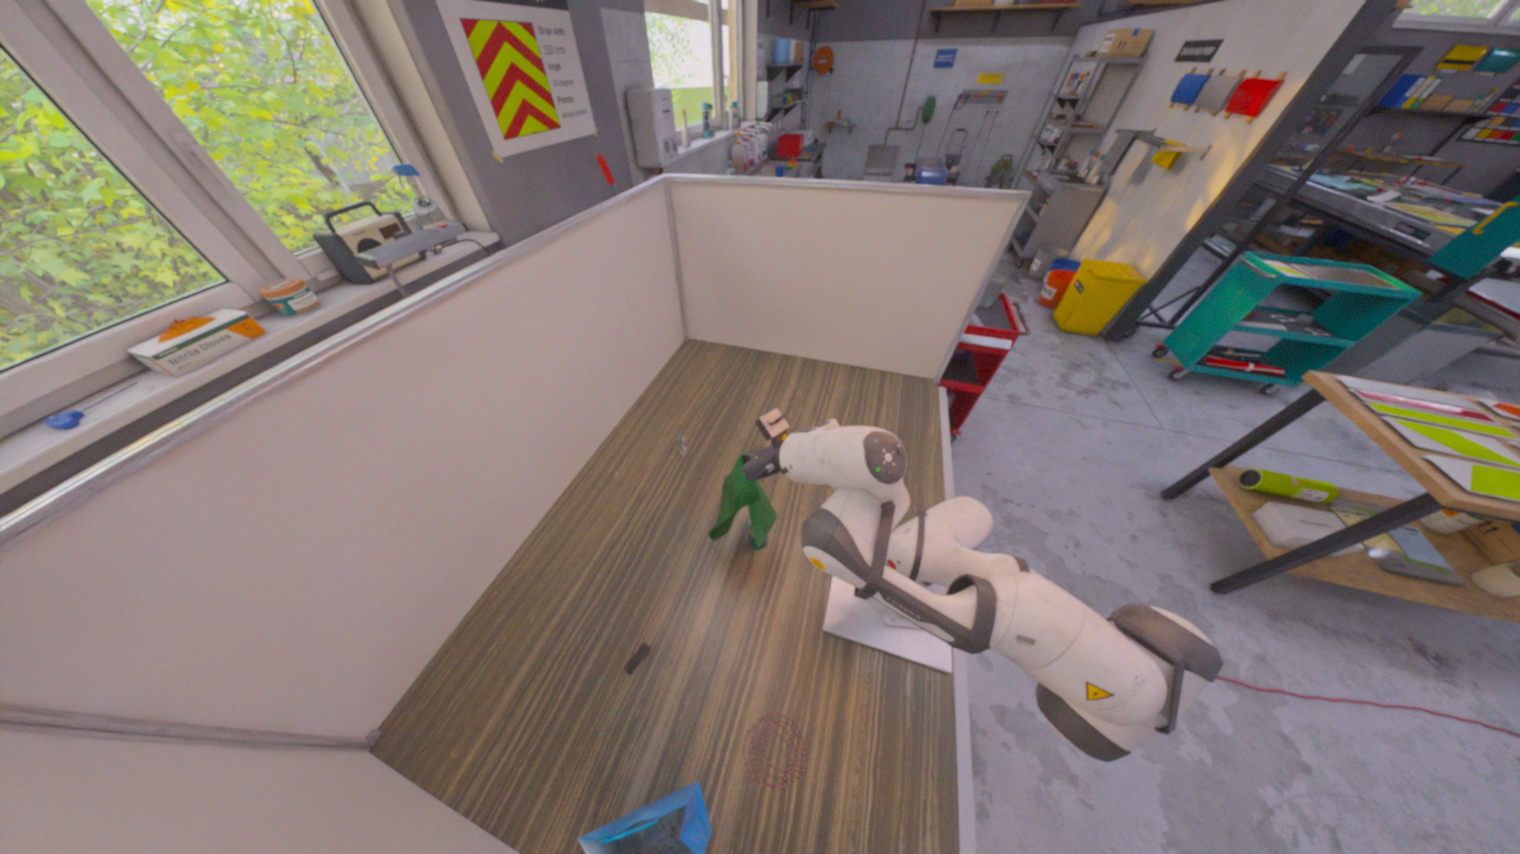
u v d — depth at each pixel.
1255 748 1.235
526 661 0.913
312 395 0.591
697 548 1.116
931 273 1.348
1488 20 3.643
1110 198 3.412
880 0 5.194
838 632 0.925
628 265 1.333
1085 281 2.959
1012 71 5.268
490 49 1.280
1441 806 1.082
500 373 0.930
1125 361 2.865
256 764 0.552
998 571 0.608
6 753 0.338
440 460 0.830
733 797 0.729
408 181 1.264
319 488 0.627
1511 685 1.286
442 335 0.771
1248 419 2.376
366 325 0.625
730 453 1.380
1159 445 2.246
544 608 1.003
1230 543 1.779
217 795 0.449
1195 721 1.302
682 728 0.811
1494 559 1.344
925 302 1.429
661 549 1.117
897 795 0.721
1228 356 2.580
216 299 0.946
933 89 5.686
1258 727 1.275
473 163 1.329
